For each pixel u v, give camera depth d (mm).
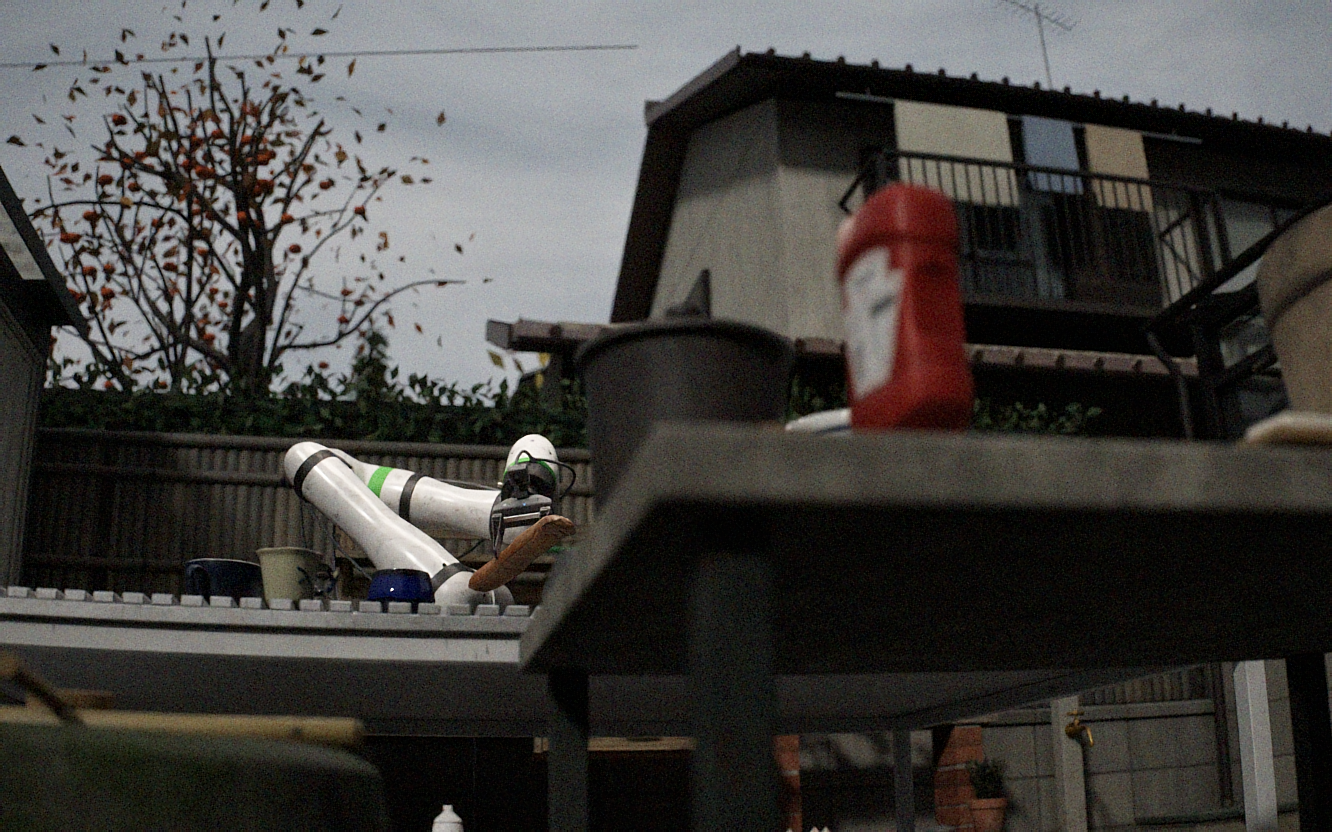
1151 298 9805
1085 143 10246
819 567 678
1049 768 4476
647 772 4189
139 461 4172
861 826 4277
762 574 556
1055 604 833
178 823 591
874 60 9263
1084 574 729
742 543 558
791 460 548
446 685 1903
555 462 2483
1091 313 8760
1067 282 9728
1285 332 927
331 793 681
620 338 841
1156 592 806
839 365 6891
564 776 1063
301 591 1396
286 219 6471
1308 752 1219
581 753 1072
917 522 582
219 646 1322
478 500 2608
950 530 600
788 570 684
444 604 2348
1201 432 7988
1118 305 8803
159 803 589
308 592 1406
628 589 727
